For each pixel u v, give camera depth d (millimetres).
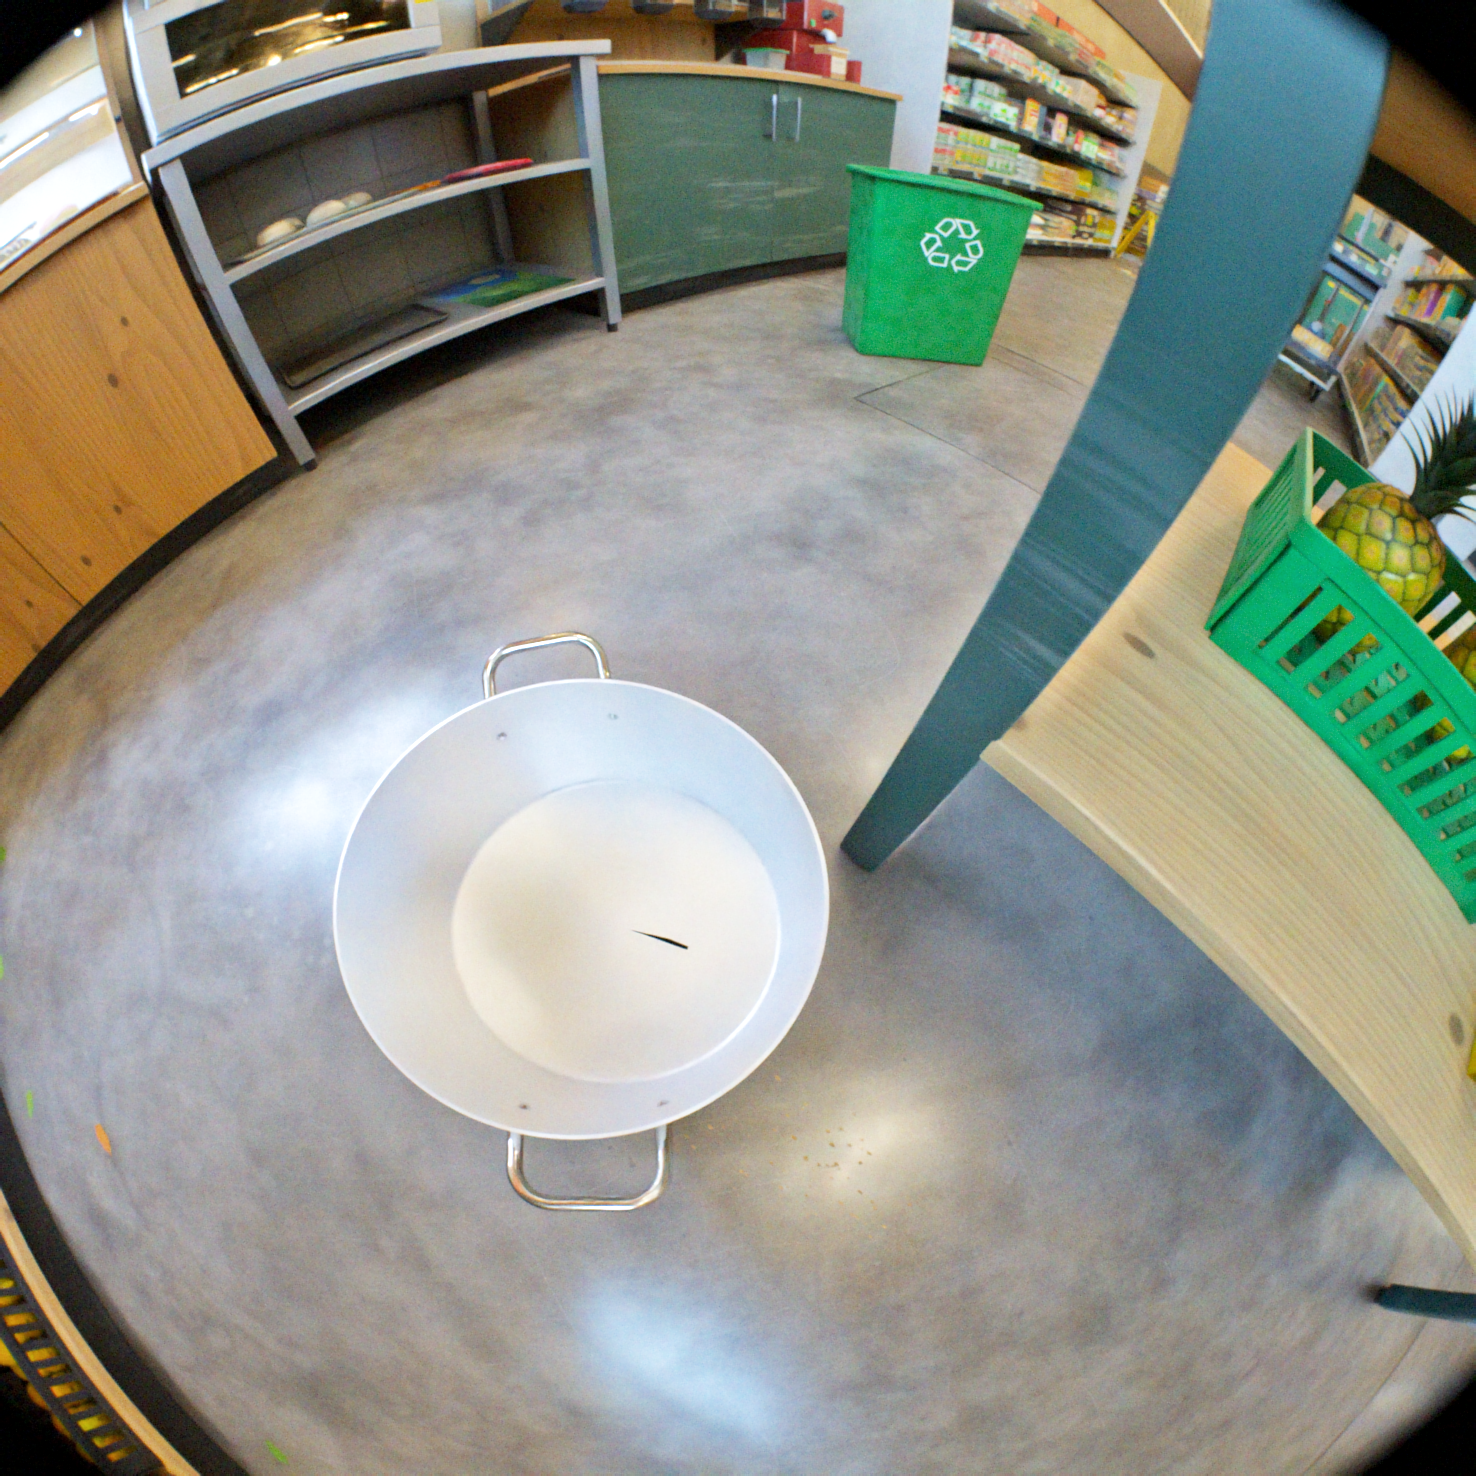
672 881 572
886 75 1022
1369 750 255
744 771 487
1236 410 101
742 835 595
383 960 406
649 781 620
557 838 593
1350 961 212
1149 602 342
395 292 1153
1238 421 104
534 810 608
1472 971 184
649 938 544
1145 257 88
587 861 582
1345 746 270
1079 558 181
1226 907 238
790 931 495
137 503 691
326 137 603
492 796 558
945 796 364
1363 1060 179
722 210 1133
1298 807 264
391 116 655
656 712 490
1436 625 296
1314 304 2613
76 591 675
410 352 937
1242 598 292
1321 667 262
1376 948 212
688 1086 390
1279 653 286
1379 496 221
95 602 764
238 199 599
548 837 594
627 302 1302
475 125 800
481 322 991
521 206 1091
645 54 804
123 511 675
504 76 582
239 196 593
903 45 853
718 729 464
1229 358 92
